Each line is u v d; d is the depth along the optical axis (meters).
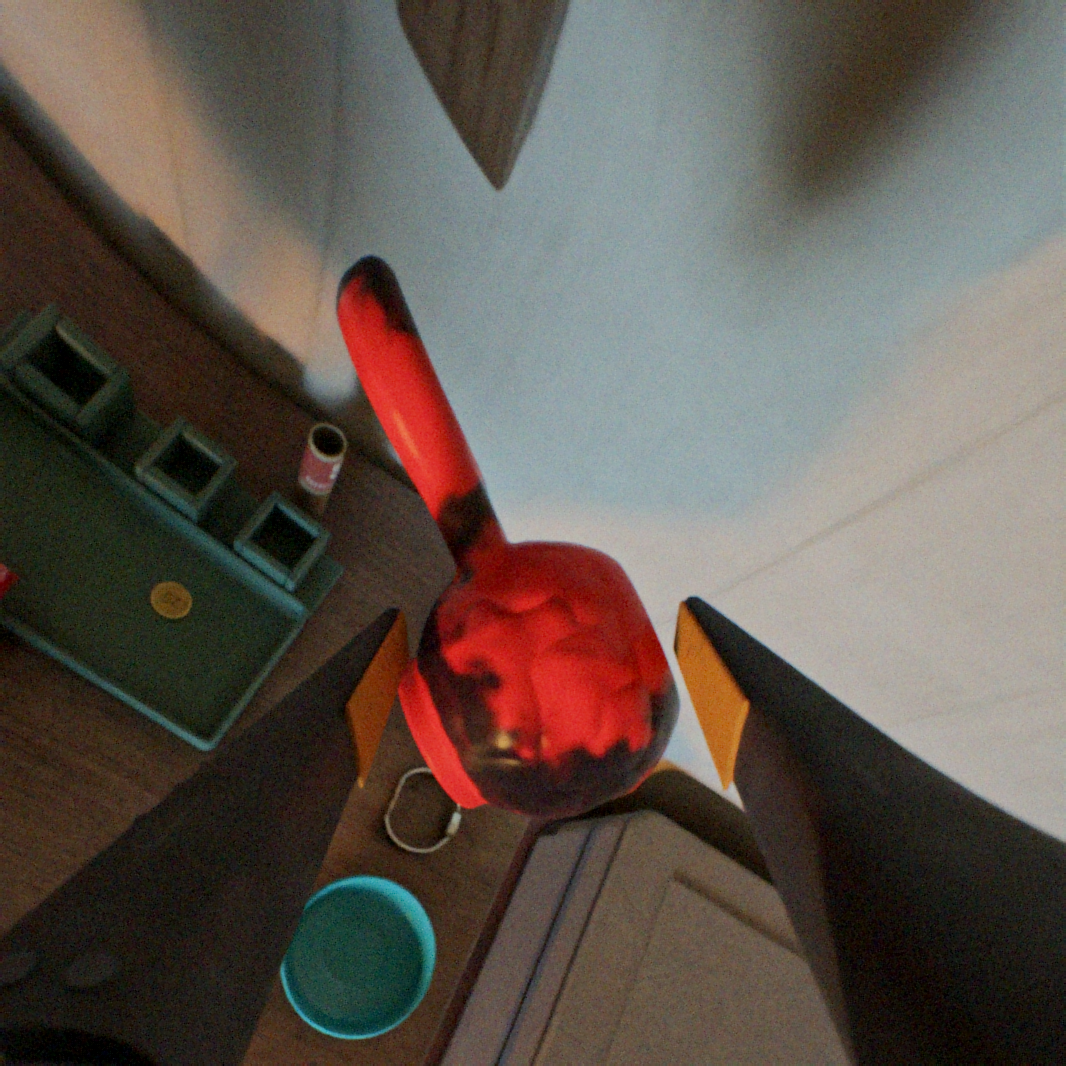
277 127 0.360
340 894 0.434
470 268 0.358
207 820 0.086
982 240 0.296
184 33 0.362
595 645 0.145
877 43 0.276
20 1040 0.062
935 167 0.287
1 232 0.422
